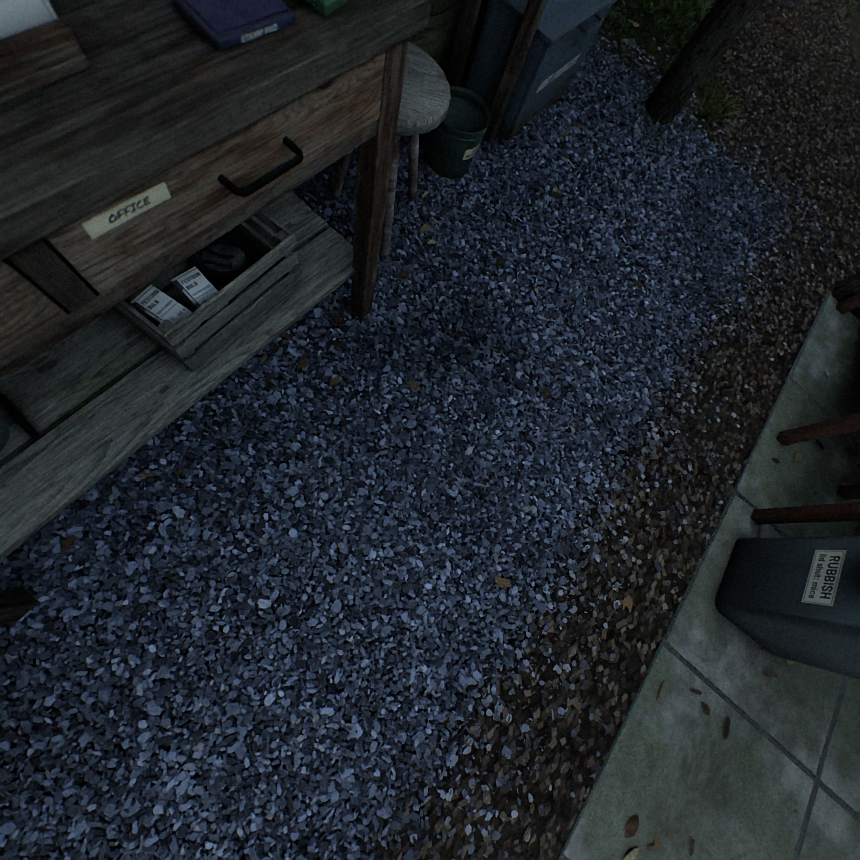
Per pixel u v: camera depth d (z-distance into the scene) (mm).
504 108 1530
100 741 883
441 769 1025
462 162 1481
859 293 1824
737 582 1301
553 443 1357
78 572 961
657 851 1089
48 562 942
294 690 995
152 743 902
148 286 944
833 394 1735
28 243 375
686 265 1739
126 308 781
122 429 861
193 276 915
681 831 1117
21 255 397
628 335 1561
